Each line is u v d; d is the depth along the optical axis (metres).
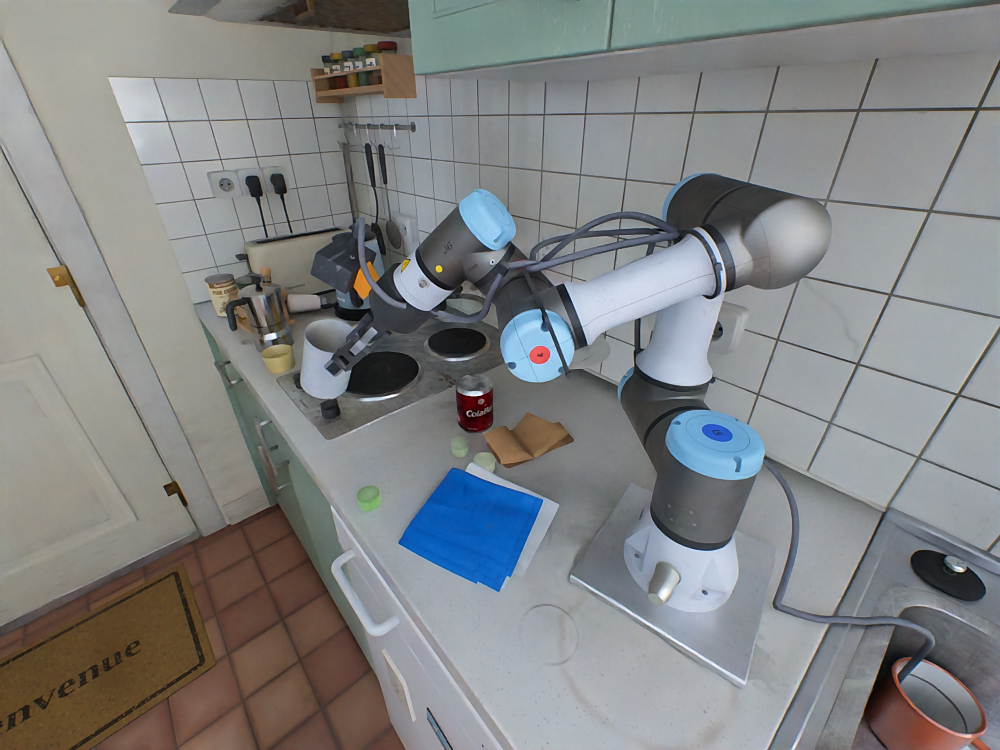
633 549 0.540
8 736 1.150
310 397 0.900
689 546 0.472
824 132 0.540
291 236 1.356
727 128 0.618
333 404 0.838
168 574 1.550
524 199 0.956
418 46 0.577
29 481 1.276
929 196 0.490
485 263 0.451
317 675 1.267
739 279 0.361
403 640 0.635
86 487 1.376
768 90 0.568
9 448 1.220
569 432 0.793
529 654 0.470
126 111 1.118
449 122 1.057
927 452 0.569
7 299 1.112
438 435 0.792
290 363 0.999
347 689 1.235
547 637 0.485
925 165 0.485
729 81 0.597
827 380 0.628
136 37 1.086
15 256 1.093
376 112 1.284
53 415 1.257
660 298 0.372
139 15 1.076
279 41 1.274
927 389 0.548
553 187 0.885
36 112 1.027
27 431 1.231
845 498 0.648
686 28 0.338
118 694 1.229
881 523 0.609
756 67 0.567
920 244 0.509
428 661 0.557
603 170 0.787
